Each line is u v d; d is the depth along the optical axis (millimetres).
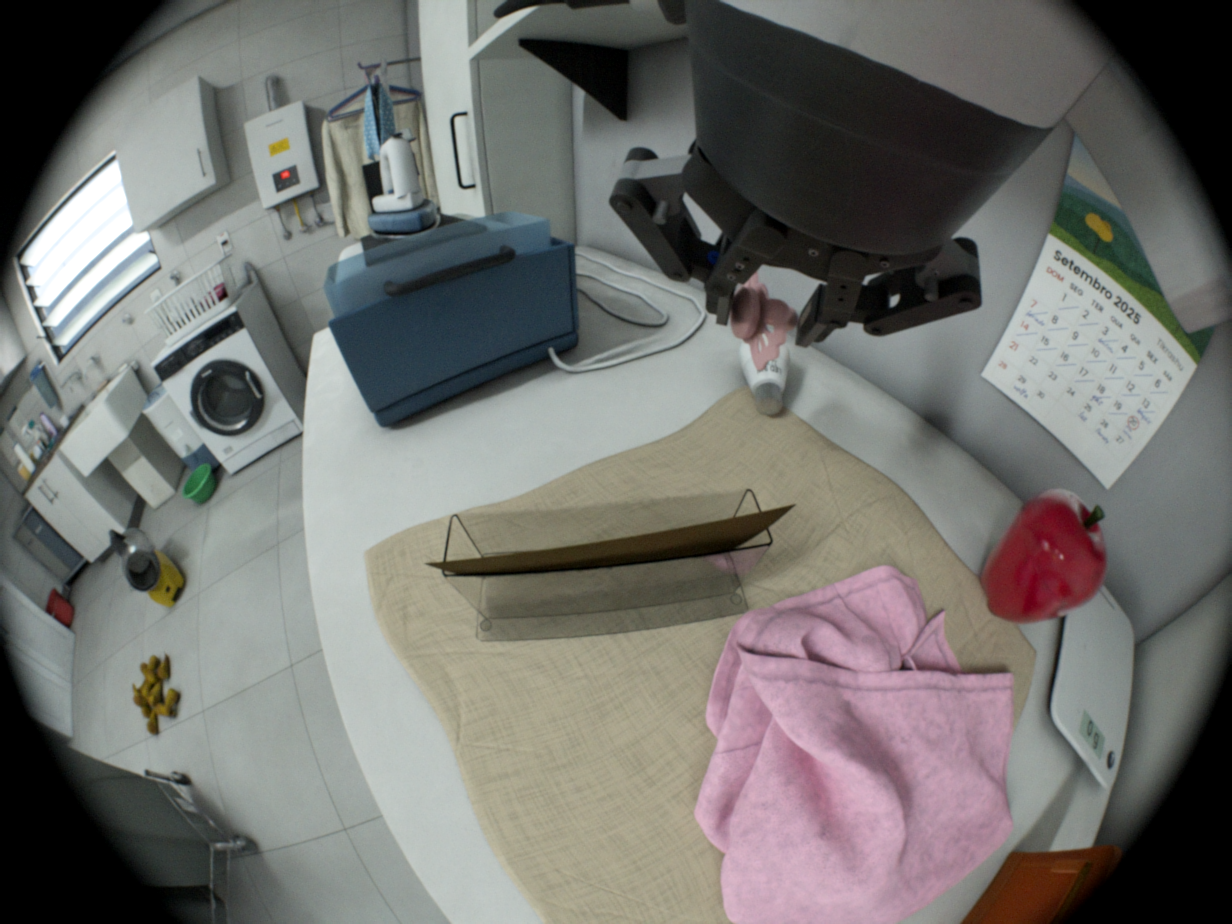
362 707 154
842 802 105
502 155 545
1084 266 118
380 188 402
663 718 166
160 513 1125
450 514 253
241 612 896
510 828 119
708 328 462
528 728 160
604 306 491
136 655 543
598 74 384
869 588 208
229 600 915
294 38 530
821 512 260
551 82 479
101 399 691
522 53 353
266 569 1048
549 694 174
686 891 96
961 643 173
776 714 139
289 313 1612
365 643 183
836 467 292
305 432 320
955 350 284
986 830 65
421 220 323
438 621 199
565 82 491
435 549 234
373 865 438
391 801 118
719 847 107
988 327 240
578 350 416
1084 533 107
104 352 647
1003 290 209
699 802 126
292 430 1547
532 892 94
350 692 159
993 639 167
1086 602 98
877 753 120
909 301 101
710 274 138
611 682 180
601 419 331
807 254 100
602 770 146
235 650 785
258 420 1367
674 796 135
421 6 360
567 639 197
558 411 338
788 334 465
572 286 349
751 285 182
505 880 97
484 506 258
